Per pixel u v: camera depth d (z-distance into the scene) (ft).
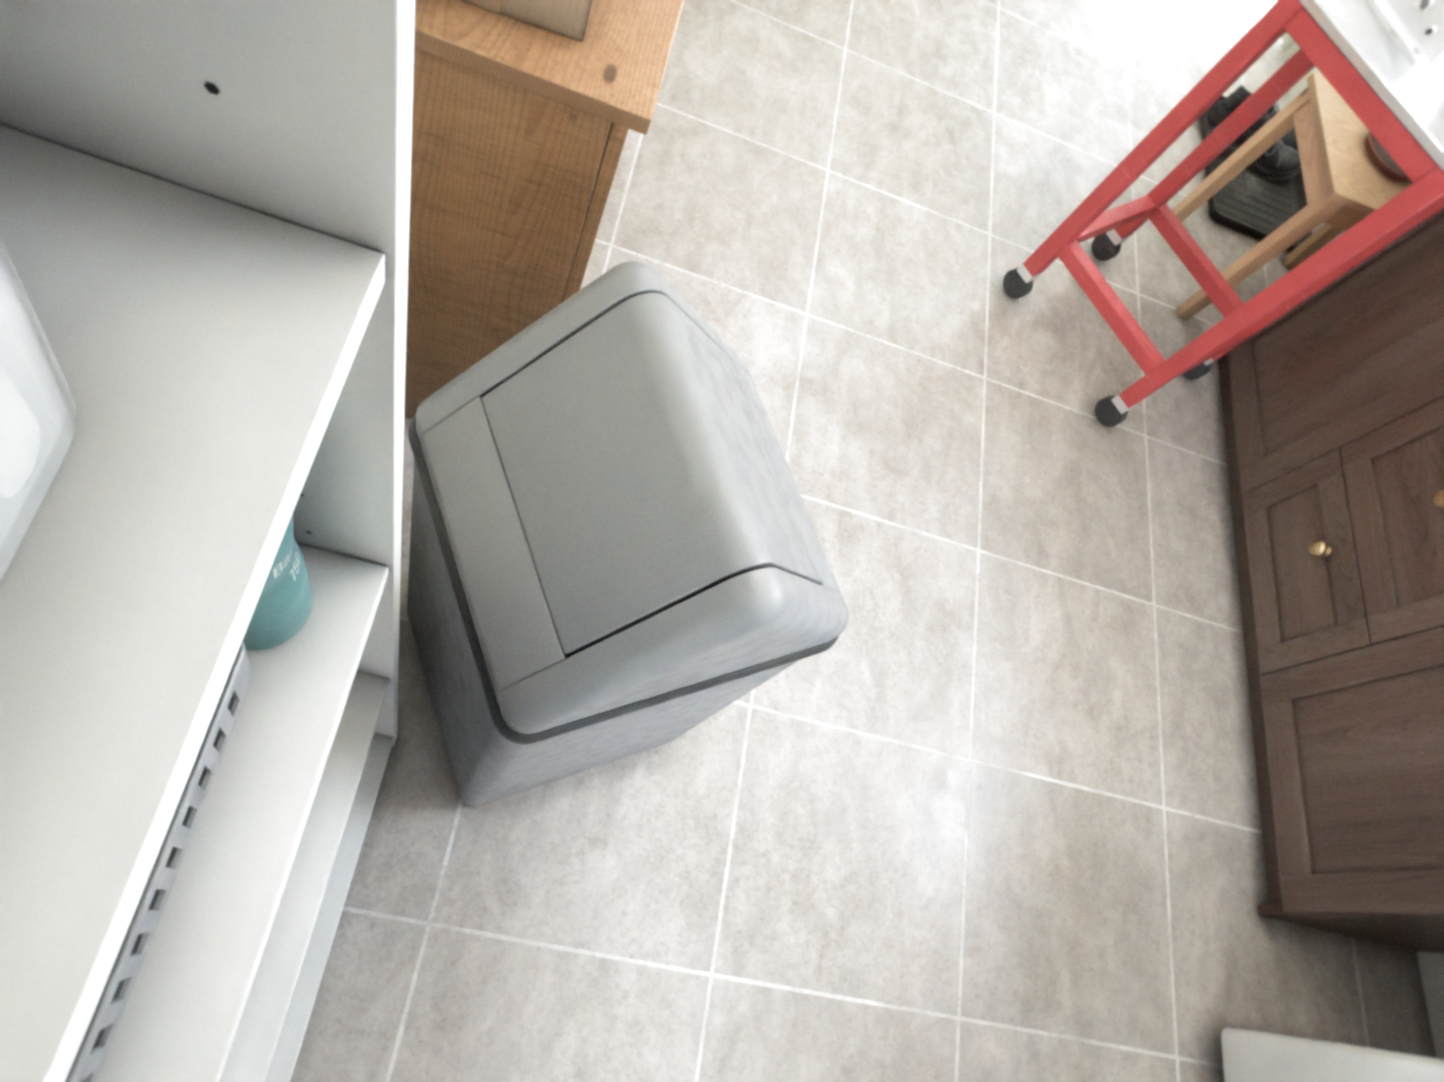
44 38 0.943
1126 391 6.568
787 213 6.673
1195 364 6.435
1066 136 8.075
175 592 0.936
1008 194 7.536
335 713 2.039
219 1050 1.757
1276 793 5.793
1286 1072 4.819
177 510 0.966
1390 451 5.716
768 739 5.161
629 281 2.539
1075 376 7.001
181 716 0.897
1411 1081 4.266
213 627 0.936
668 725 3.992
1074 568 6.309
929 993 4.924
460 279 3.992
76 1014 0.793
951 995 4.958
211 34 0.903
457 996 4.227
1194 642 6.410
